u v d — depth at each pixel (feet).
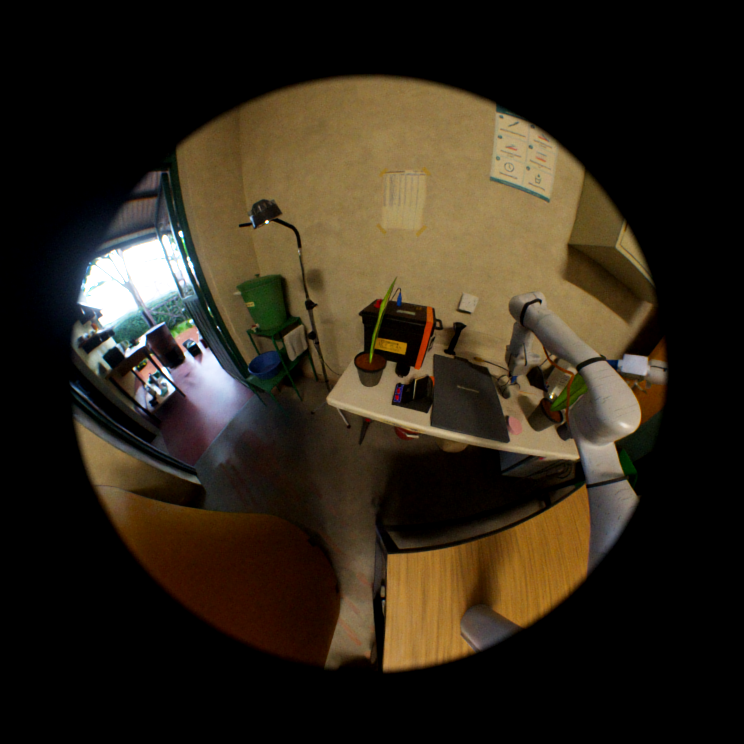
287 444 3.448
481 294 1.948
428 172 1.023
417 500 2.559
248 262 2.562
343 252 2.249
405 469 3.096
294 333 3.240
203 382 4.935
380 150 0.920
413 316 1.761
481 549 0.649
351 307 2.988
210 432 3.323
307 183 1.431
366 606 0.995
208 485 2.221
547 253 1.049
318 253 2.366
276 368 3.354
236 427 3.613
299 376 5.373
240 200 1.573
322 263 2.493
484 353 2.578
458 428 1.397
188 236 1.255
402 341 1.984
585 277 0.853
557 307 1.402
